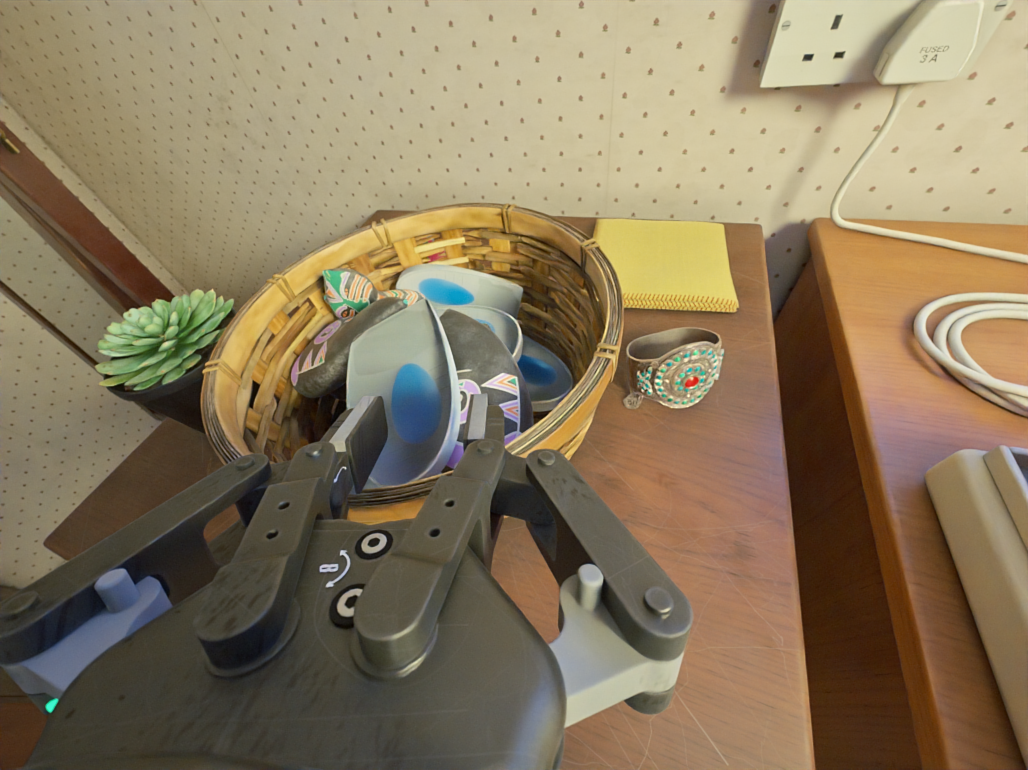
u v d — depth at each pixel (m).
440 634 0.067
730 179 0.440
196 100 0.605
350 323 0.253
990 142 0.346
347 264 0.318
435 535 0.083
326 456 0.116
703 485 0.263
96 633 0.075
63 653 0.071
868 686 0.236
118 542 0.087
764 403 0.295
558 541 0.096
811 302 0.424
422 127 0.516
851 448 0.301
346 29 0.456
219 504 0.101
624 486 0.271
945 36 0.273
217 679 0.061
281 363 0.282
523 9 0.388
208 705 0.058
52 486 0.928
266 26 0.484
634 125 0.432
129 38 0.561
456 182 0.562
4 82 0.720
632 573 0.076
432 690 0.059
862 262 0.363
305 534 0.084
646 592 0.071
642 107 0.417
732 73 0.371
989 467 0.196
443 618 0.070
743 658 0.202
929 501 0.227
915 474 0.237
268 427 0.246
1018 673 0.161
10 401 0.840
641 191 0.484
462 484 0.095
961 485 0.202
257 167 0.669
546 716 0.057
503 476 0.113
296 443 0.263
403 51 0.454
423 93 0.483
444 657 0.064
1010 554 0.175
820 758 0.268
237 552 0.077
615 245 0.437
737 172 0.433
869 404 0.271
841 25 0.304
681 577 0.230
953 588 0.199
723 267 0.392
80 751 0.053
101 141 0.755
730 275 0.385
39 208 0.453
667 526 0.249
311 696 0.059
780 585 0.220
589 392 0.174
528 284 0.329
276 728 0.055
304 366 0.263
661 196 0.480
